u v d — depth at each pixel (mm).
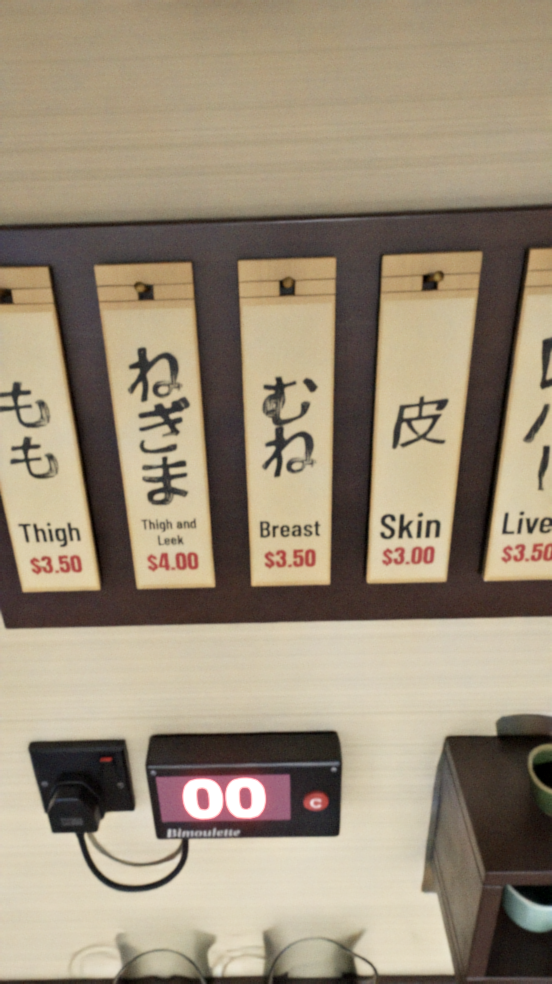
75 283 452
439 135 423
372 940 823
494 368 477
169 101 416
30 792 705
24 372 470
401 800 707
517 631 603
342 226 434
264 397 476
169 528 523
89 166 433
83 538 527
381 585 564
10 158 431
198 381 472
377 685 634
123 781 679
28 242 441
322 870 762
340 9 394
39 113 419
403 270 438
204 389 486
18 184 438
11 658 622
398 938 820
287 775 635
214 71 408
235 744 649
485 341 468
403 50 403
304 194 439
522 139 424
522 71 408
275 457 496
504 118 419
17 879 772
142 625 586
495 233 436
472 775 624
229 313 460
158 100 416
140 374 469
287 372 468
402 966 847
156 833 677
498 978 620
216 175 434
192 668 626
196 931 817
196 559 535
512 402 476
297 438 489
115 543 547
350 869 760
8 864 760
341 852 747
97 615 581
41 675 631
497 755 641
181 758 637
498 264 445
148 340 459
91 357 475
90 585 547
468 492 523
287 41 401
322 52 404
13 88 413
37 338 459
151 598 572
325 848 744
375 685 634
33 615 581
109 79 411
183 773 636
